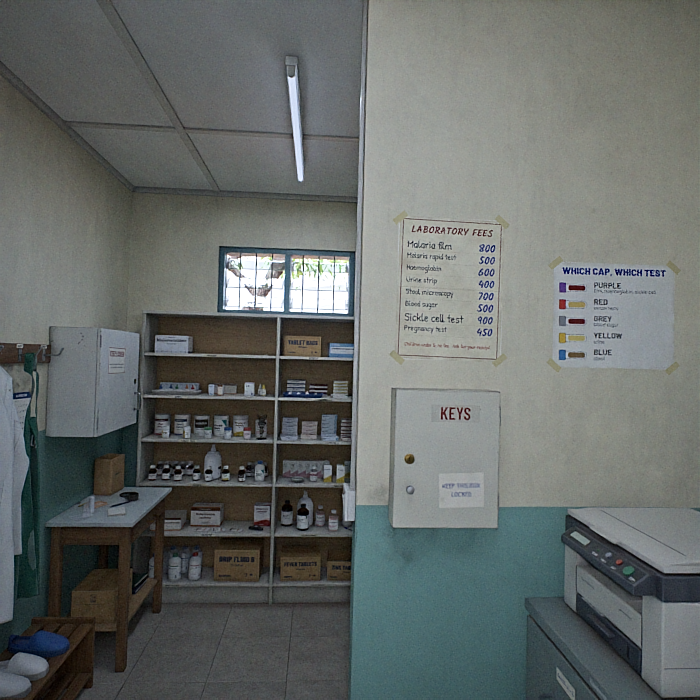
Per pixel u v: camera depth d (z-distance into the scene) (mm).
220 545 3435
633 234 1449
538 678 1270
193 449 3592
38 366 2460
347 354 3517
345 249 3707
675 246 1456
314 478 3425
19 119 2250
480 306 1412
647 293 1446
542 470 1415
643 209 1453
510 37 1438
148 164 3173
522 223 1427
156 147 2907
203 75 2142
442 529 1392
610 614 1125
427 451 1311
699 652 962
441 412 1316
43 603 2568
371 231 1398
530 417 1416
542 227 1431
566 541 1237
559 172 1438
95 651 2769
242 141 2794
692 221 1462
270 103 2365
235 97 2319
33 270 2394
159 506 3100
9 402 1989
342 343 3513
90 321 3011
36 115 2383
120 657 2593
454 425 1318
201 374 3608
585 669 1057
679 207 1460
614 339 1436
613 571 1044
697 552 1026
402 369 1395
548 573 1409
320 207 3701
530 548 1407
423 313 1401
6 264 2186
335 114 2455
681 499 1440
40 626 2432
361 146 1444
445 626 1386
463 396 1321
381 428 1387
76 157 2782
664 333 1446
